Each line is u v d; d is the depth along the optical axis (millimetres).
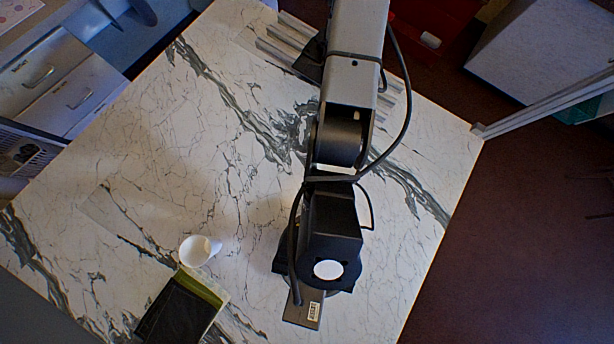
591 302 1284
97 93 858
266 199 577
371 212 279
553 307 1261
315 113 647
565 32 1065
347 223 176
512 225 1360
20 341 393
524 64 1274
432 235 588
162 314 484
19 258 503
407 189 613
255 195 578
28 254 507
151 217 546
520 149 1492
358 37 212
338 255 171
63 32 676
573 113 1588
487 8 1527
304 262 176
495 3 1480
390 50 1608
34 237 516
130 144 585
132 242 529
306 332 512
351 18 212
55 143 990
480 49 1369
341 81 207
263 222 563
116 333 484
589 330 1246
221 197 570
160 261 524
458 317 1211
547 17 1060
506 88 1443
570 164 1494
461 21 1329
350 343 513
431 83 1566
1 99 648
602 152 1536
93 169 563
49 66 695
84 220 533
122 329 486
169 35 1499
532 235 1354
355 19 213
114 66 1345
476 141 666
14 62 628
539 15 1070
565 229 1380
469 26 1674
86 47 746
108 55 1284
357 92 206
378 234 578
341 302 532
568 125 1569
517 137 1513
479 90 1583
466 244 1310
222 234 549
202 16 699
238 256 539
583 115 1545
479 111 1540
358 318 527
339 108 255
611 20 951
